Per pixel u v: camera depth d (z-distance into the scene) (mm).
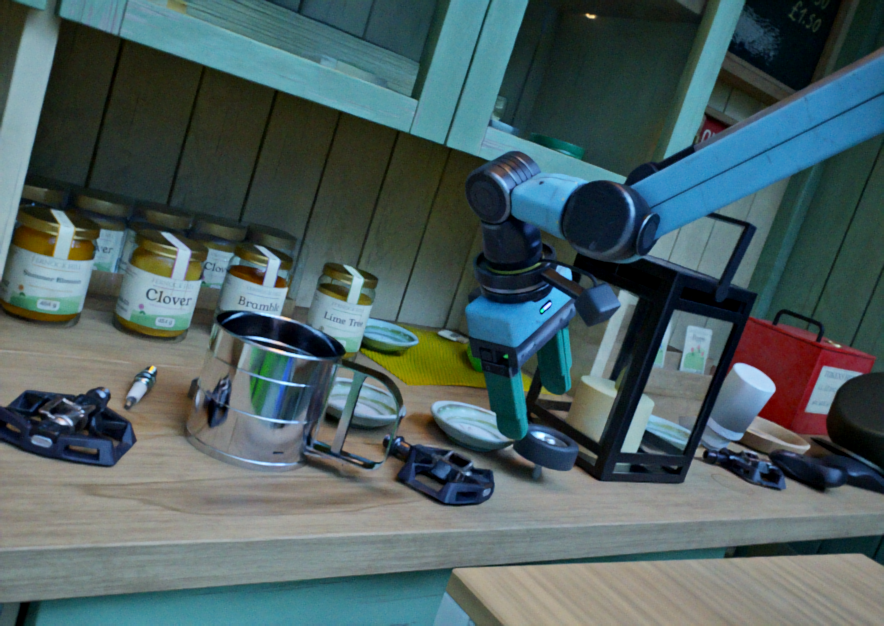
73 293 790
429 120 851
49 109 936
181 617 562
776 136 559
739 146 573
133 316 831
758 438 1201
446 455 724
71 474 537
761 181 563
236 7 921
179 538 504
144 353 801
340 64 885
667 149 1069
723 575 623
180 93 1012
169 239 851
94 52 944
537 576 525
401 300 1311
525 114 1325
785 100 590
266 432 622
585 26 1263
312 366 624
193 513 537
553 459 771
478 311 690
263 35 951
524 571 526
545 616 479
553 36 1307
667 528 810
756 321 1502
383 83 919
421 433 829
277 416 622
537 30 1286
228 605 581
